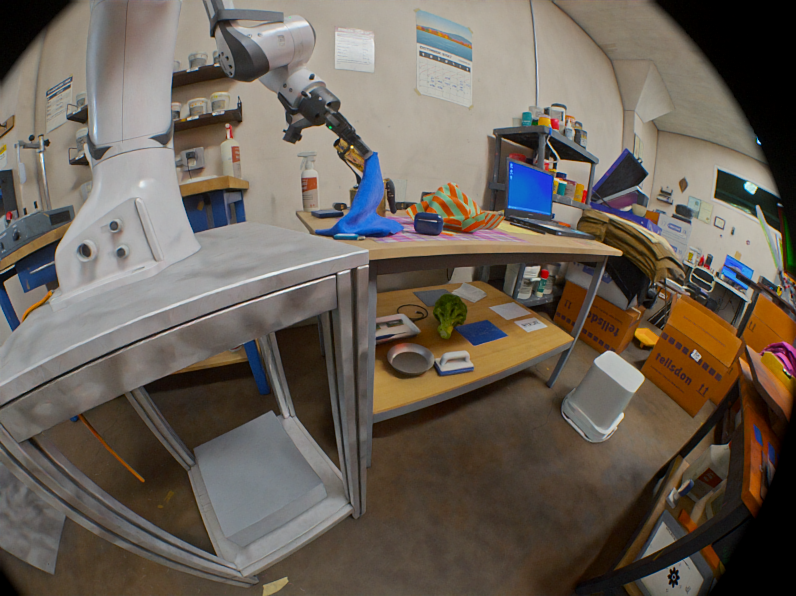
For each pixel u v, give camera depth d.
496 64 1.005
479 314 1.083
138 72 0.113
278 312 0.209
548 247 0.505
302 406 1.033
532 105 1.219
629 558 0.254
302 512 0.530
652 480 0.509
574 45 0.903
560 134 0.937
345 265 0.234
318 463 0.662
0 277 0.345
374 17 0.733
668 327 0.852
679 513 0.262
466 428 0.919
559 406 0.959
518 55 0.971
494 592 0.400
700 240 1.661
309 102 0.350
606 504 0.520
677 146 1.458
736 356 0.400
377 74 0.945
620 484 0.561
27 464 0.072
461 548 0.534
